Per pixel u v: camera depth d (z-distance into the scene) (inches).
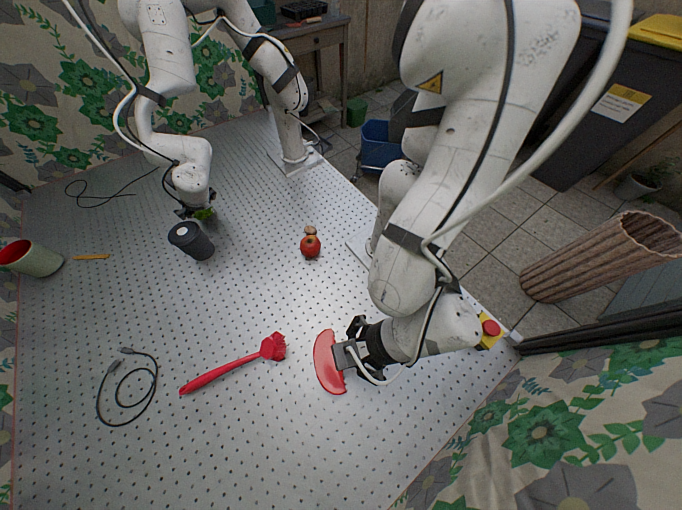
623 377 12.22
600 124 58.12
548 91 7.50
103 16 28.09
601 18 50.12
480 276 58.43
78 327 24.16
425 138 14.52
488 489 12.30
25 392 21.03
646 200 71.13
